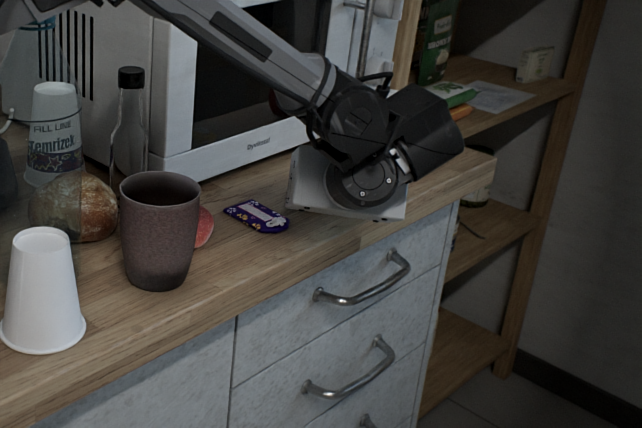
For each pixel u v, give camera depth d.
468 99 1.558
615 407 2.001
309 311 1.032
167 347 0.789
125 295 0.810
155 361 0.850
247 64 0.662
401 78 1.321
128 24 0.953
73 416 0.790
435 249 1.223
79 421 0.799
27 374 0.696
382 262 1.123
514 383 2.137
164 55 0.919
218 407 0.960
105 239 0.910
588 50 1.800
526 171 2.027
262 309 0.957
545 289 2.067
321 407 1.138
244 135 1.051
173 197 0.843
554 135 1.891
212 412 0.955
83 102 1.058
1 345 0.731
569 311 2.037
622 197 1.881
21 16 0.579
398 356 1.256
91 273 0.844
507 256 2.120
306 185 0.824
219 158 1.032
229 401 0.978
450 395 2.082
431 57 1.745
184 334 0.801
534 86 1.793
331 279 1.044
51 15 0.579
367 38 1.090
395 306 1.194
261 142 1.079
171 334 0.787
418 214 1.058
